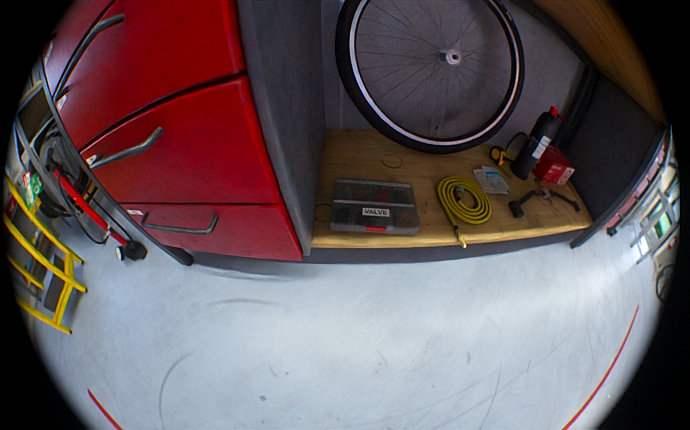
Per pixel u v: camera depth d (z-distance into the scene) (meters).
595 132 0.354
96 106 0.082
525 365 0.293
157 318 0.395
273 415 0.282
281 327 0.447
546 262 0.514
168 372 0.289
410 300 0.495
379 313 0.476
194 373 0.317
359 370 0.379
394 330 0.444
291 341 0.425
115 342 0.265
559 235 0.588
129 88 0.090
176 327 0.395
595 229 0.370
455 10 0.358
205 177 0.199
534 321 0.382
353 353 0.409
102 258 0.473
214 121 0.143
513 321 0.405
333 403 0.320
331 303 0.495
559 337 0.302
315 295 0.509
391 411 0.298
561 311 0.365
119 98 0.093
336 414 0.298
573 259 0.491
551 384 0.190
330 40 0.507
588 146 0.431
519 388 0.245
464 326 0.429
